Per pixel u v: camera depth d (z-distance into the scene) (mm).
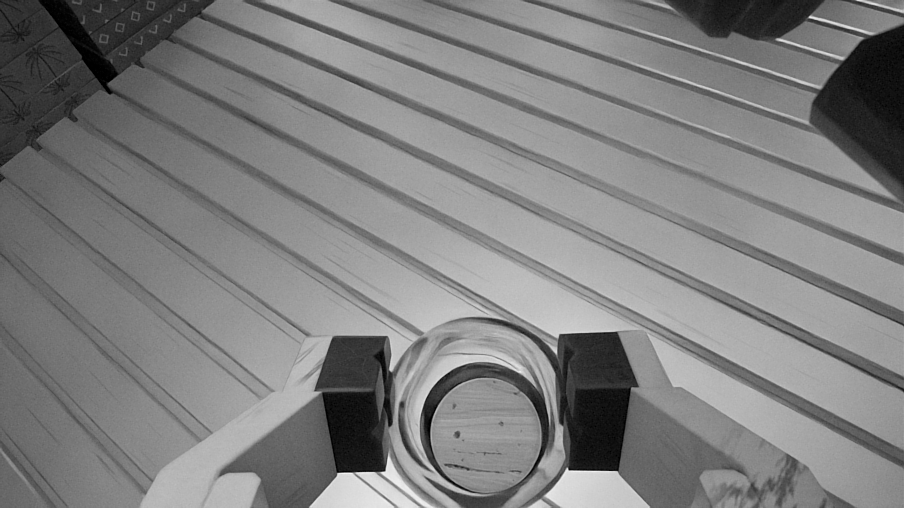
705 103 501
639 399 83
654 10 577
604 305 424
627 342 95
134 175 544
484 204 472
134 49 768
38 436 411
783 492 65
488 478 77
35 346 454
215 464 73
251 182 519
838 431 357
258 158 534
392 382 106
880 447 345
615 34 564
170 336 443
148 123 582
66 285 483
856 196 432
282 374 414
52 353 448
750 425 355
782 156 461
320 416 88
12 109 686
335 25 629
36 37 672
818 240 417
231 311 448
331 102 563
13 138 704
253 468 77
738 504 64
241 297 468
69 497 384
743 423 356
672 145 481
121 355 453
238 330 438
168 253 487
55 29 687
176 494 69
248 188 515
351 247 466
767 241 422
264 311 458
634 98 515
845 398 356
